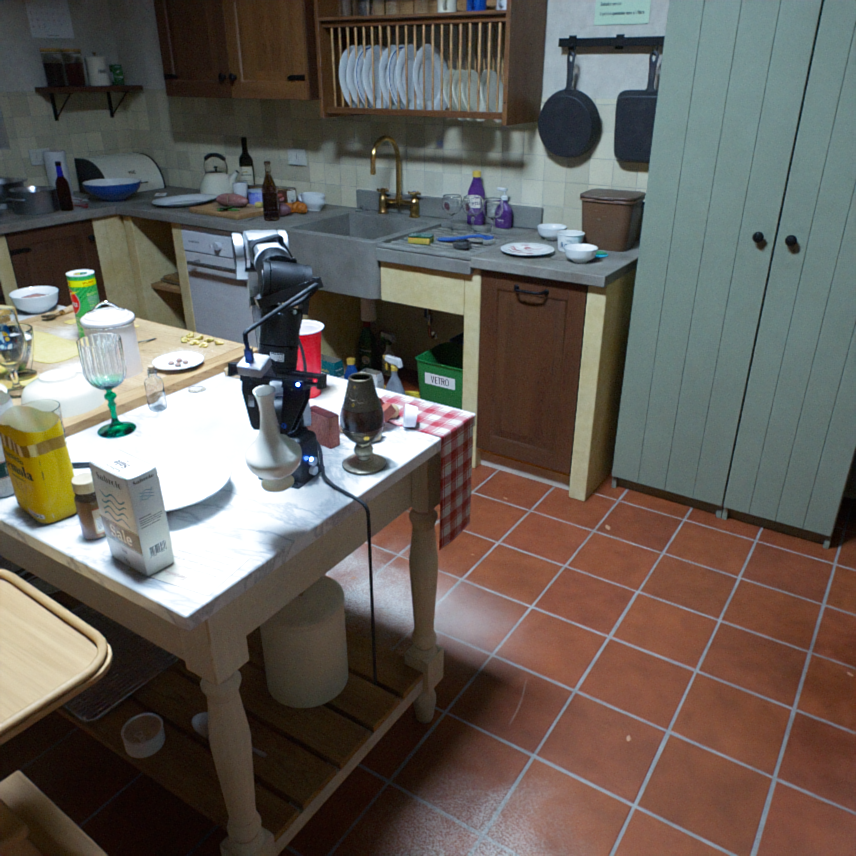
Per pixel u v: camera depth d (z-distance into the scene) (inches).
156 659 74.32
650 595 95.71
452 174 133.67
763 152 90.34
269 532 47.97
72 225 144.96
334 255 123.95
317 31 124.39
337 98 131.74
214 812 59.37
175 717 68.03
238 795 52.23
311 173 150.84
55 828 52.74
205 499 51.63
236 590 43.66
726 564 101.51
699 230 97.64
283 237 48.17
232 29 132.29
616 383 115.16
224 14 132.05
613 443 121.56
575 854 64.27
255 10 128.22
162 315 162.55
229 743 49.77
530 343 110.98
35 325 83.25
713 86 90.67
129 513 42.00
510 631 89.70
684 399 107.20
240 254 50.19
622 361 115.04
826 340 94.18
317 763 63.51
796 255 92.50
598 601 94.58
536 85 117.51
